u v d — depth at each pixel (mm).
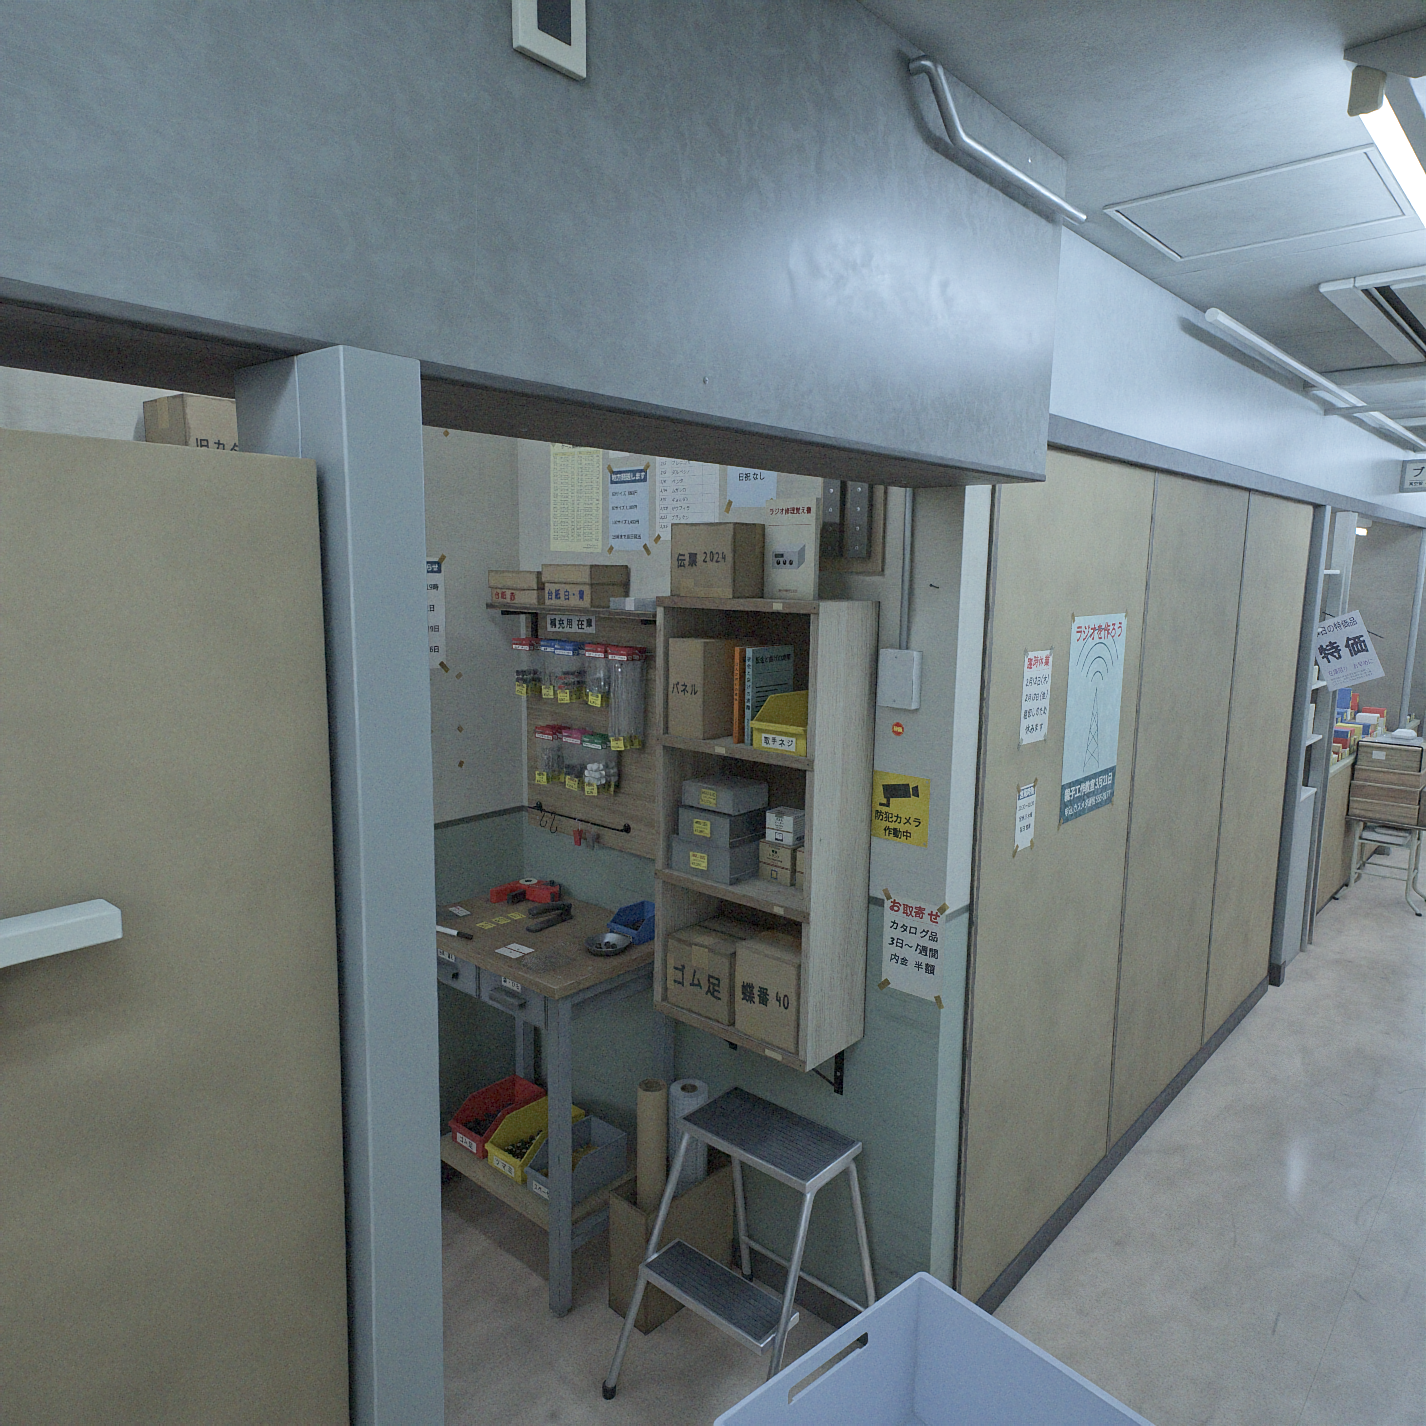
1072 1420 1763
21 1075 698
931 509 2058
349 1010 879
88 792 708
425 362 907
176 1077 774
